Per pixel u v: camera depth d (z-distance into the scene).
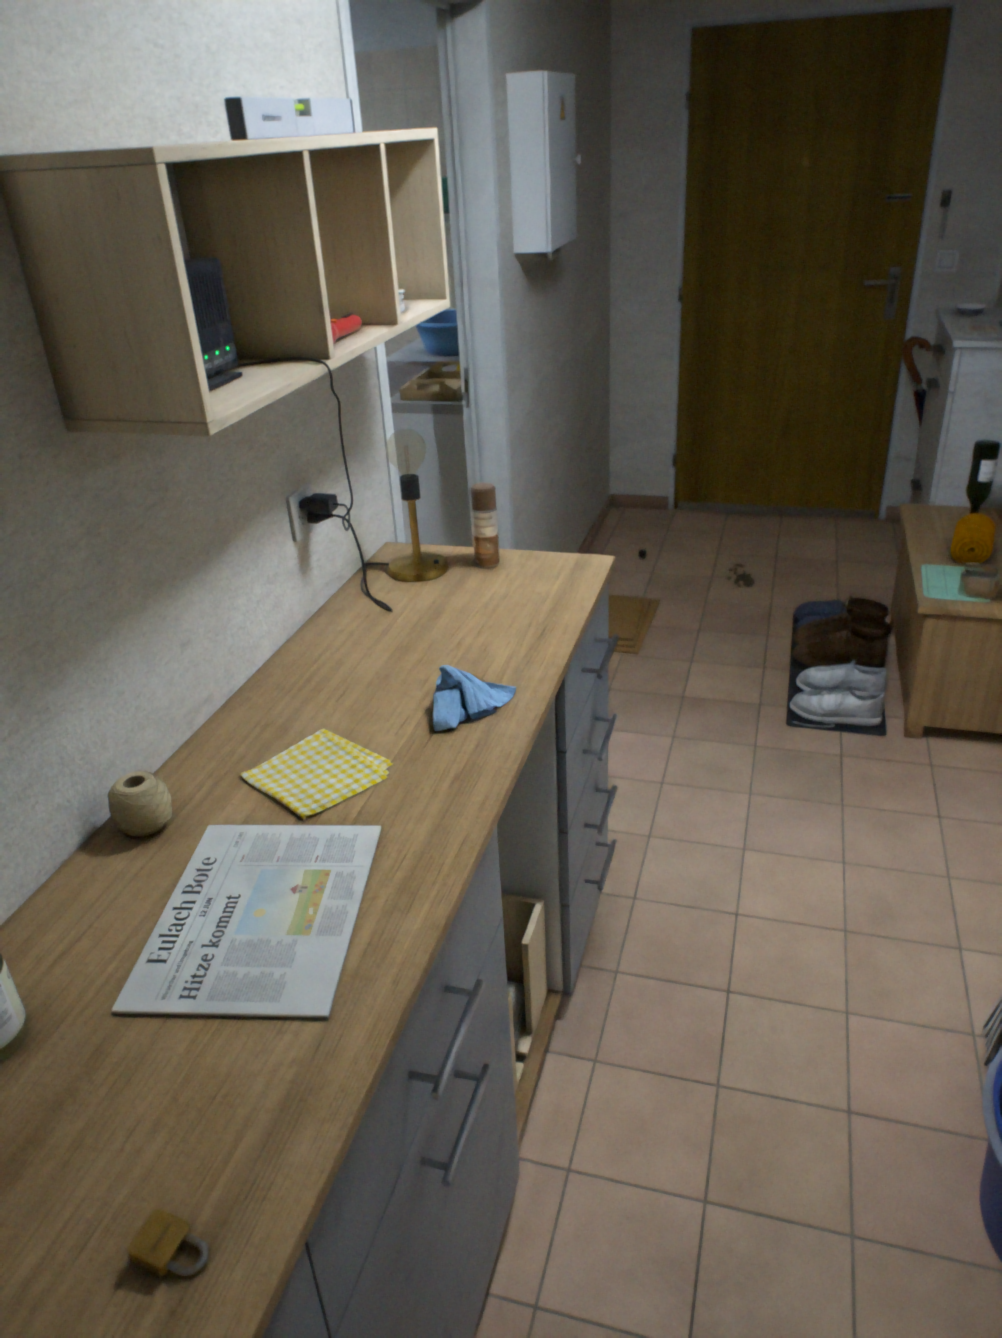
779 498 4.633
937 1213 1.717
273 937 1.119
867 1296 1.603
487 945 1.380
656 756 2.979
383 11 4.125
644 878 2.507
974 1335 1.545
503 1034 1.526
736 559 4.249
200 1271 0.799
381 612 1.871
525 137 2.770
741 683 3.331
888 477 4.462
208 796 1.376
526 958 1.872
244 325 1.433
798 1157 1.821
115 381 1.146
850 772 2.858
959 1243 1.670
